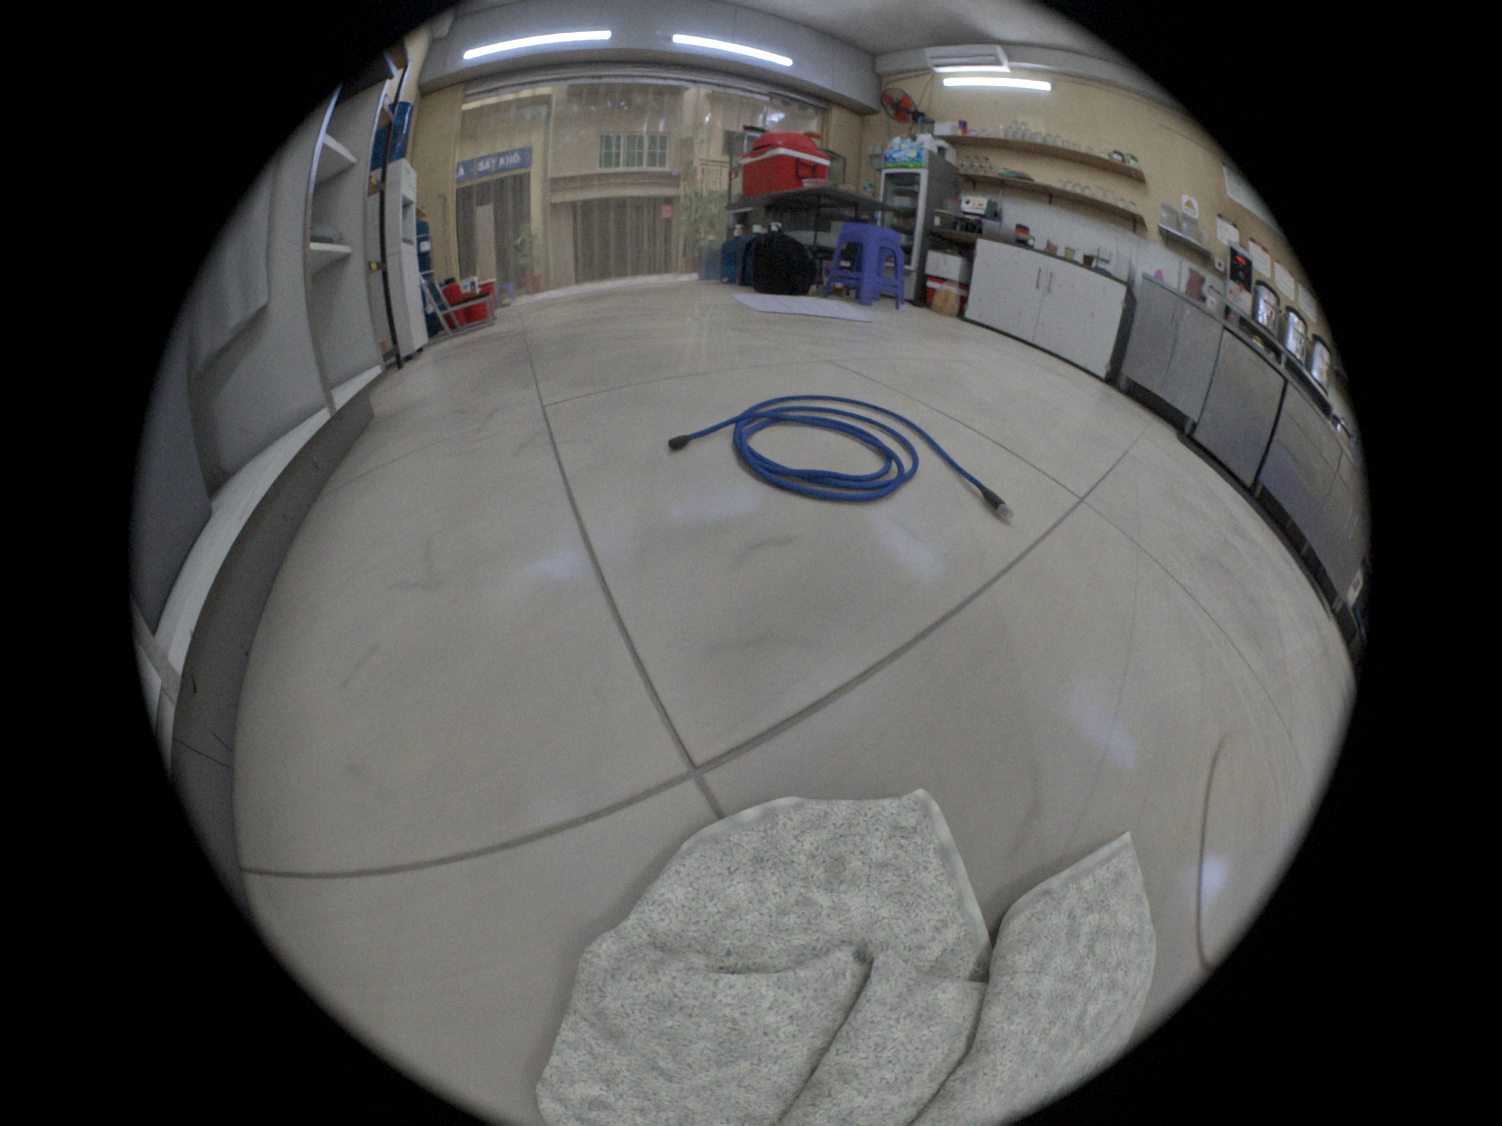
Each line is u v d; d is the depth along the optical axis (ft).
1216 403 2.979
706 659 0.648
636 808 0.454
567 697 0.572
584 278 20.966
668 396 1.583
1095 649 0.659
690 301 4.777
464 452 1.218
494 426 1.390
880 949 0.265
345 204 0.641
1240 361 2.028
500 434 1.322
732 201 18.952
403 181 1.761
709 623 0.706
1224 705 0.446
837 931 0.311
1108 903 0.213
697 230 18.246
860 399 1.679
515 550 0.826
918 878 0.363
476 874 0.327
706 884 0.353
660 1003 0.191
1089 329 5.138
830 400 1.604
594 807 0.446
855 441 1.316
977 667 0.644
